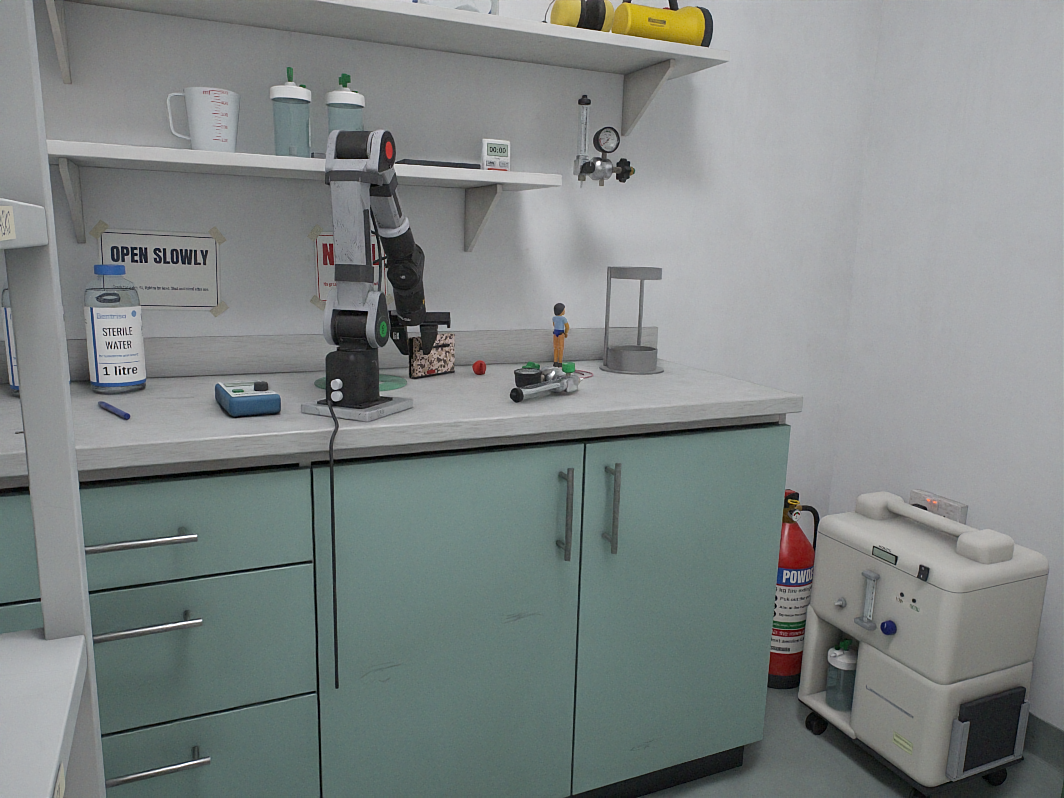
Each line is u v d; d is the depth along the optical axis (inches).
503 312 73.37
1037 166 70.55
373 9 54.94
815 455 93.14
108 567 44.11
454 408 53.60
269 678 49.17
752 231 83.24
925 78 80.29
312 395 56.70
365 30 60.47
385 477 49.77
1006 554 63.43
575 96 72.23
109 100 57.56
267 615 48.35
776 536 64.58
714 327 83.60
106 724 45.70
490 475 52.79
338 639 50.56
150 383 59.57
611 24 63.79
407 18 56.86
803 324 88.55
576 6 61.93
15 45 21.88
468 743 56.13
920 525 70.94
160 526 44.82
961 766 63.67
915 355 83.20
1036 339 71.49
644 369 70.36
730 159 80.41
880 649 67.42
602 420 54.66
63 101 56.45
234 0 53.78
